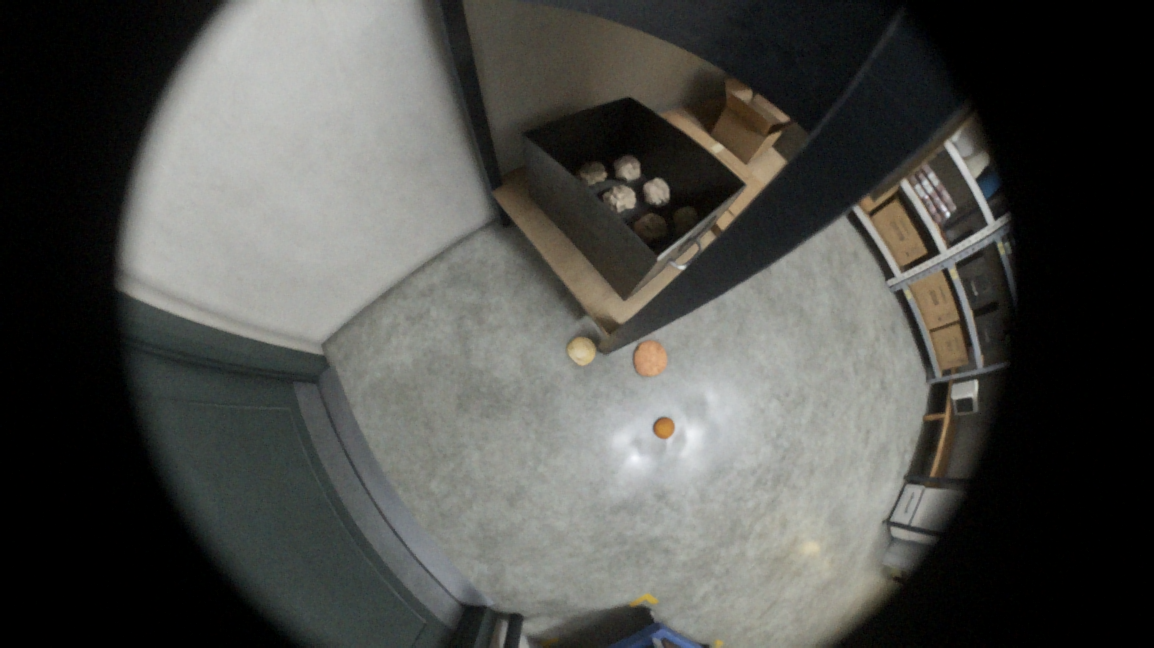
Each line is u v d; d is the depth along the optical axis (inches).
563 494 23.40
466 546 20.05
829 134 2.38
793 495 21.38
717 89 37.66
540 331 30.02
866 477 19.76
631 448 25.45
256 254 12.86
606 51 20.53
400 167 19.30
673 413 26.86
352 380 26.53
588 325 30.42
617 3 4.80
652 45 22.04
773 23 2.47
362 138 14.49
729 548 19.41
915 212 26.33
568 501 23.09
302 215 14.88
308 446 17.58
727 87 25.19
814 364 28.59
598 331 30.19
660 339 29.99
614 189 24.51
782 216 4.20
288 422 16.80
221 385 9.99
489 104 19.79
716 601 15.52
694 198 24.06
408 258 29.65
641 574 18.91
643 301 23.00
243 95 4.86
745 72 3.95
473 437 25.40
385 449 23.83
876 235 33.76
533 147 18.62
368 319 29.60
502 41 14.71
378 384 26.71
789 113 3.77
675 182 24.88
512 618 14.98
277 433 14.39
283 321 19.81
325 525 12.12
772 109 27.79
